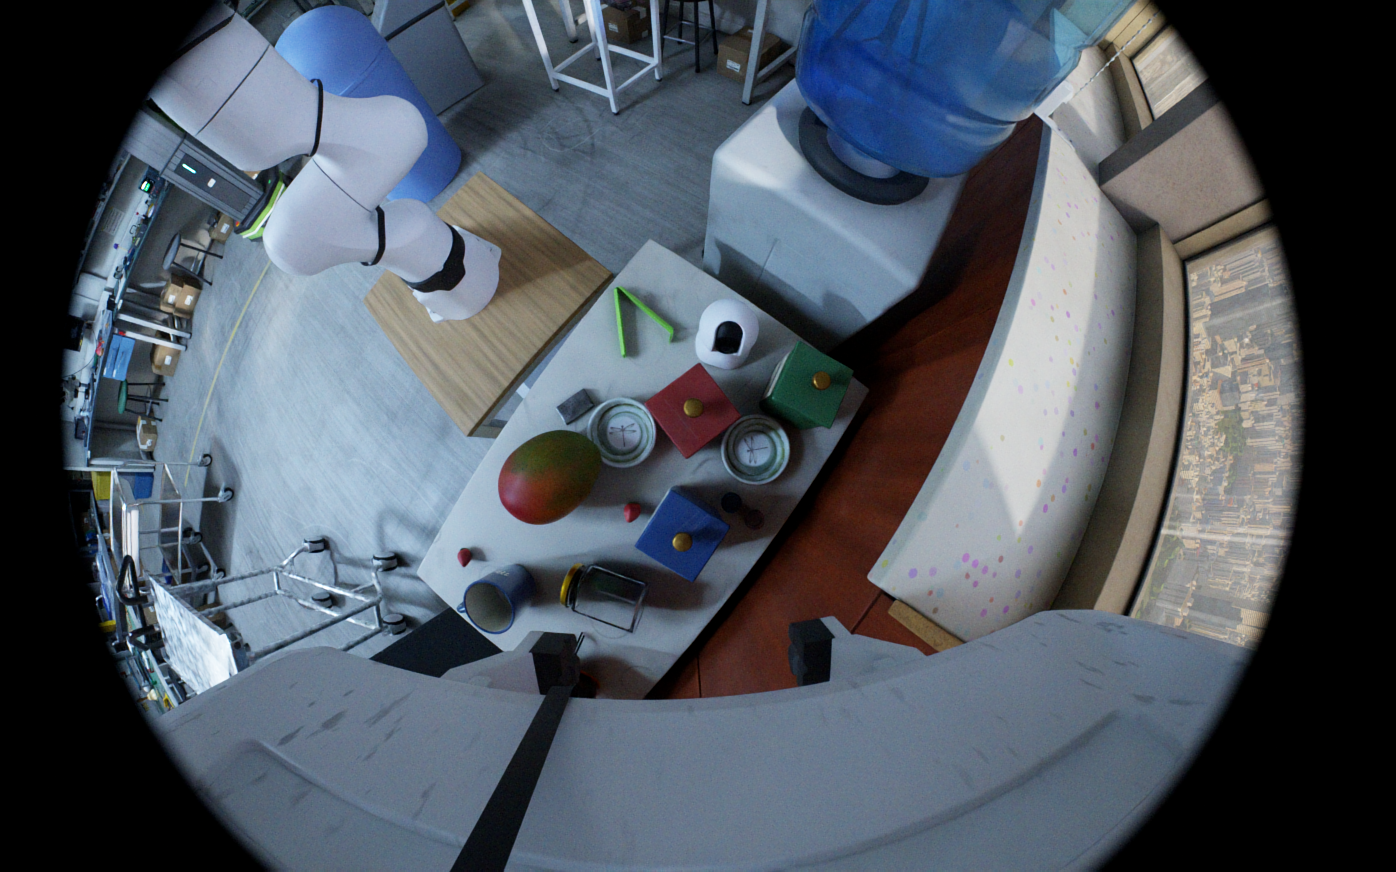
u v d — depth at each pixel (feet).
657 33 4.040
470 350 2.016
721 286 1.817
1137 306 0.893
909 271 1.354
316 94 0.597
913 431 1.284
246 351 4.587
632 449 1.705
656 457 1.730
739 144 1.413
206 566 3.968
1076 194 0.963
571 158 4.858
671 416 1.406
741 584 1.890
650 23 4.985
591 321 1.798
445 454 4.397
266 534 4.215
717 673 1.368
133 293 2.933
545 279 2.059
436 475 4.367
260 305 4.688
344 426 4.432
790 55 4.673
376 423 4.438
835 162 1.316
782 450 1.685
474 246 1.814
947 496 0.838
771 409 1.603
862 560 1.078
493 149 4.910
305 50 1.662
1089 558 0.744
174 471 4.287
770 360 1.777
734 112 4.961
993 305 1.163
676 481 1.718
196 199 3.814
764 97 5.010
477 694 0.181
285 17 5.127
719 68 4.934
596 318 1.800
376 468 4.370
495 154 4.896
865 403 1.961
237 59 0.278
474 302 1.964
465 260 1.746
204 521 4.186
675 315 1.800
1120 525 0.683
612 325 1.796
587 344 1.786
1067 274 0.915
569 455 1.470
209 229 4.448
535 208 4.762
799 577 1.385
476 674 0.239
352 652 4.037
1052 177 0.967
